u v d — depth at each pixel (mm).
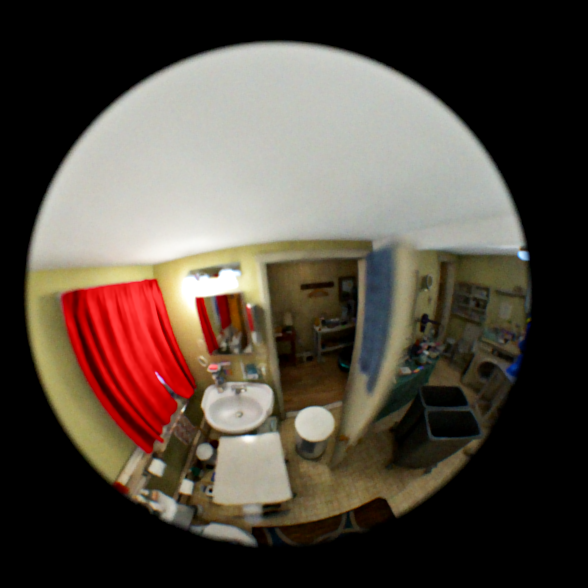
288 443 973
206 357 1091
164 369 764
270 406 871
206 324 1004
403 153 100
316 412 881
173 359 869
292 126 102
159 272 918
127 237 290
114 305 471
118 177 80
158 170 121
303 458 766
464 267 991
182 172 154
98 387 219
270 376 1163
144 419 399
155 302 846
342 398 1503
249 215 438
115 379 345
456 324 1198
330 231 729
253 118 84
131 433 254
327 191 298
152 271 907
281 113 79
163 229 360
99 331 325
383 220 470
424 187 163
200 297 961
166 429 530
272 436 597
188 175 168
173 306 983
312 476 549
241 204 346
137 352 581
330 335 2695
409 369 863
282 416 1302
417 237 522
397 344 291
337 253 967
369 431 876
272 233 719
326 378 1993
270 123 96
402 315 279
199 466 551
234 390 1066
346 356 2149
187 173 161
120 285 519
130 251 419
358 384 765
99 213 115
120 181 91
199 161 143
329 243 967
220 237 646
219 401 955
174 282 947
